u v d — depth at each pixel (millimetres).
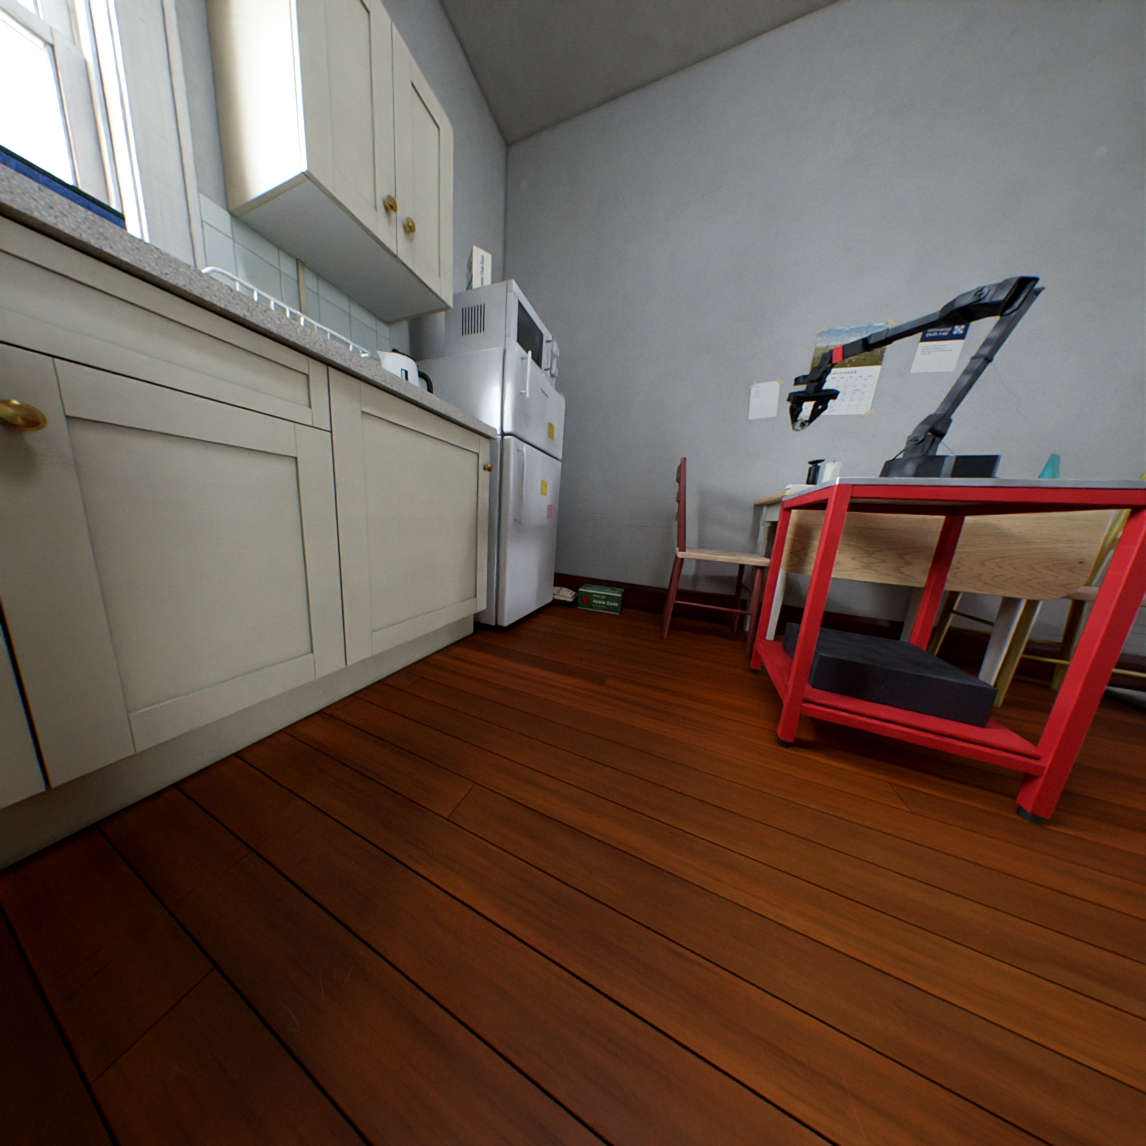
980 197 1218
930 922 443
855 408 1444
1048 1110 300
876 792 666
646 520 1877
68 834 473
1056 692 1213
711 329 1615
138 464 453
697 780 664
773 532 1638
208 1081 284
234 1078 286
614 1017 338
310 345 601
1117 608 538
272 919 396
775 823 578
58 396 386
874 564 1059
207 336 500
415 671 1024
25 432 370
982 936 431
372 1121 271
